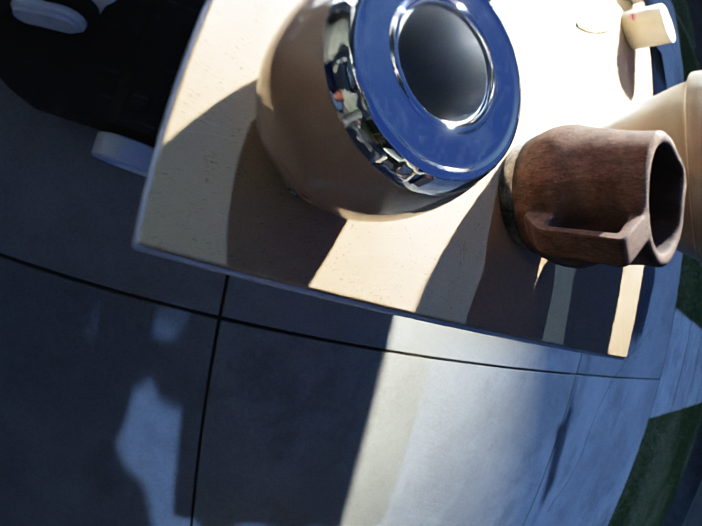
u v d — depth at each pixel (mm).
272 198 294
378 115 155
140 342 919
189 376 982
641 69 555
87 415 859
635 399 2246
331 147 176
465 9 169
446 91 213
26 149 731
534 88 406
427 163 167
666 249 270
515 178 360
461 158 176
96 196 837
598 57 474
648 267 2092
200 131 266
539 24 407
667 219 285
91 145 816
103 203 848
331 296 327
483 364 1430
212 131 270
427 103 230
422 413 1321
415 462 1336
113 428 894
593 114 468
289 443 1121
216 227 279
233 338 1026
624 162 255
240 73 273
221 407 1025
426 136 167
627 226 238
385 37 154
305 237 308
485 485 1534
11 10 493
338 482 1207
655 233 294
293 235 304
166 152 257
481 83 186
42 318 792
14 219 735
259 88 212
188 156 264
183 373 974
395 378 1256
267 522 1112
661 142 244
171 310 949
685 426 3424
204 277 980
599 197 276
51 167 772
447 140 172
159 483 957
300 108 176
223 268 287
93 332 860
